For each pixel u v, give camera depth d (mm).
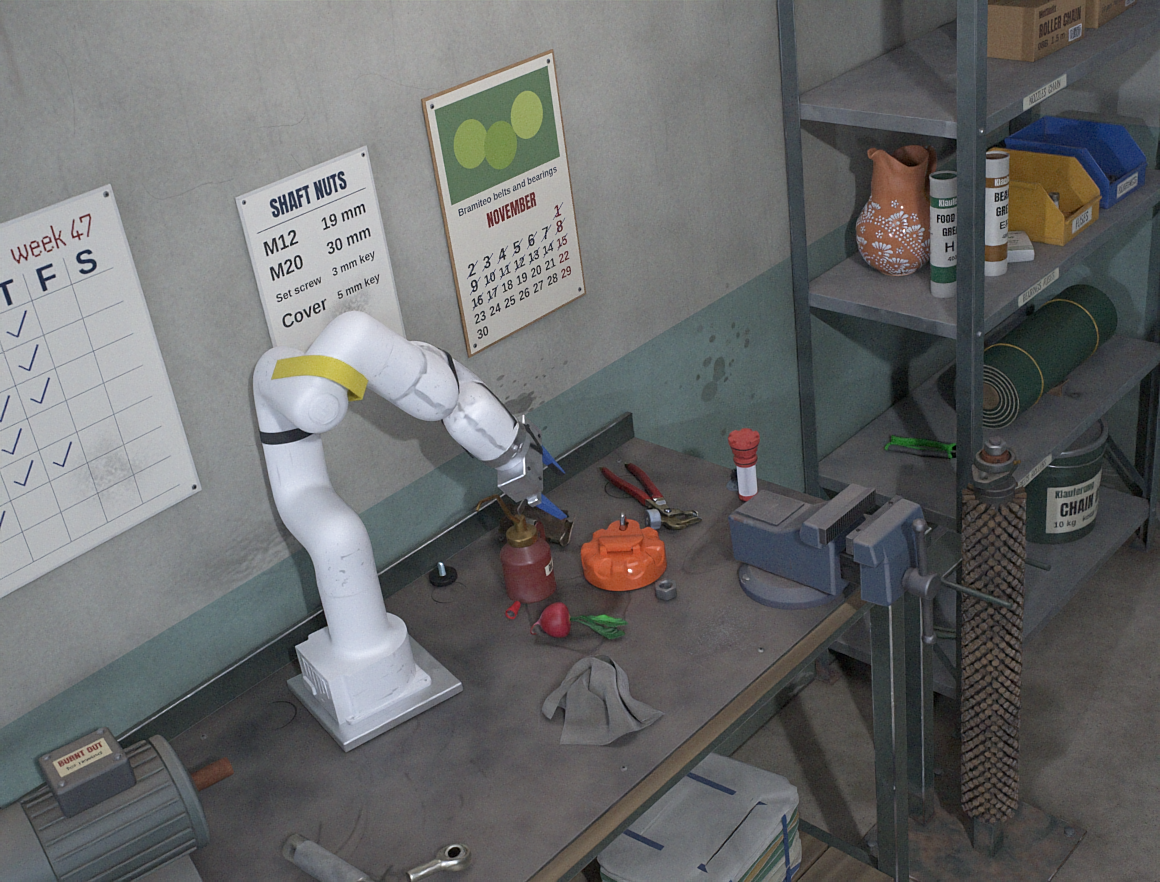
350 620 1883
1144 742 2973
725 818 2415
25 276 1642
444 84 2038
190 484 1881
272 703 1995
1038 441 3003
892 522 1922
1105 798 2850
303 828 1767
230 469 1933
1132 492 3632
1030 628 3141
